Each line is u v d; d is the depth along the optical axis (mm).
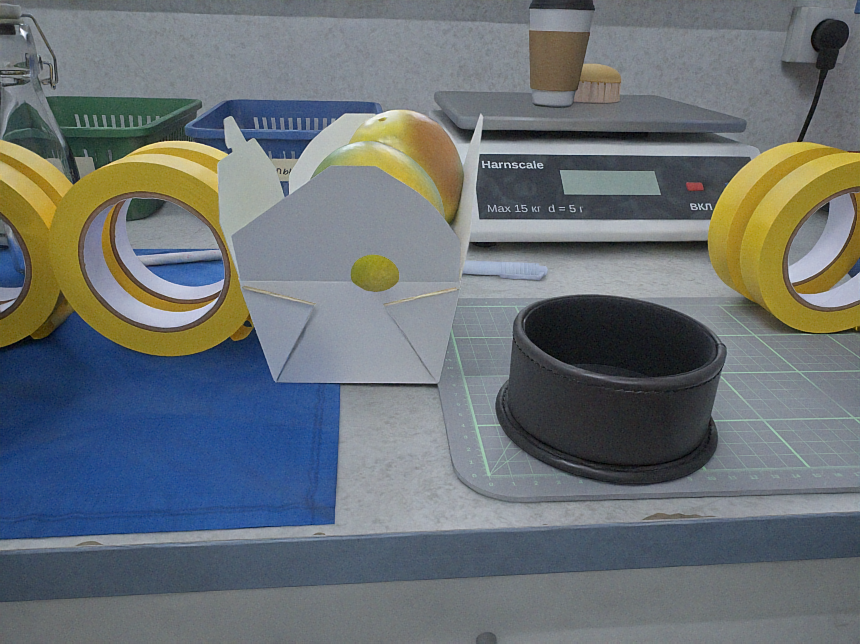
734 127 651
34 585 259
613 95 751
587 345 372
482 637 309
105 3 799
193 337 389
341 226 311
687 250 611
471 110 659
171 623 290
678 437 293
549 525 273
